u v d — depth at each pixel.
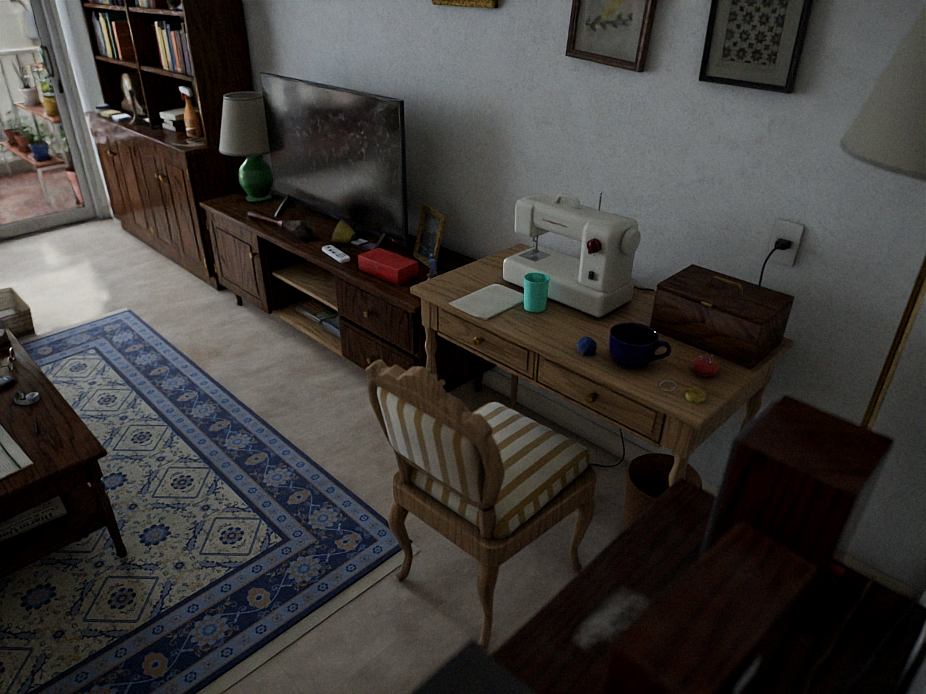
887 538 1.885
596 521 2.233
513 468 1.757
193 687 1.693
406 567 1.981
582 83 2.067
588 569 1.099
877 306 1.686
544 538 2.165
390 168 2.519
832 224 1.694
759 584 0.840
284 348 3.199
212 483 2.363
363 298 2.554
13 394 2.078
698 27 1.754
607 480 2.410
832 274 1.739
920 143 1.083
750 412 1.927
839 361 1.807
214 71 3.260
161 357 3.103
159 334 3.292
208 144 3.376
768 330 1.668
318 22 2.879
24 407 2.019
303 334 3.319
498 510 1.632
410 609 1.922
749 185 1.812
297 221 2.850
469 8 2.272
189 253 3.749
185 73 3.346
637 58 1.885
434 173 2.700
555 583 2.008
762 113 1.719
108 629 1.836
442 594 1.969
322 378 2.975
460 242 2.739
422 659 1.783
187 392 2.855
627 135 2.022
